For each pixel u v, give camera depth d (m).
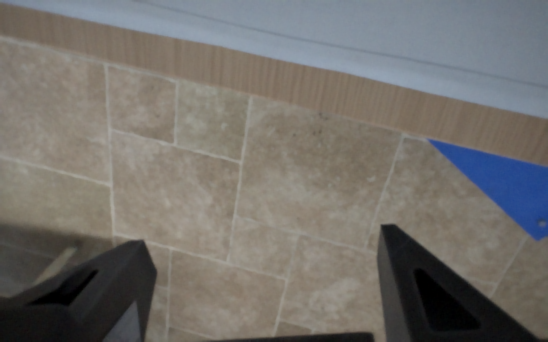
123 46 0.252
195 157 1.367
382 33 0.220
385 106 0.241
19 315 0.084
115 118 1.350
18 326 0.082
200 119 1.296
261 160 1.328
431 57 0.221
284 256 1.502
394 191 1.296
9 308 0.085
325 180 1.322
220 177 1.387
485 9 0.206
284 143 1.285
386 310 0.129
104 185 1.493
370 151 1.247
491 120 0.234
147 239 1.582
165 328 1.818
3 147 1.492
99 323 0.099
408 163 1.243
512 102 0.225
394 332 0.120
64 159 1.469
